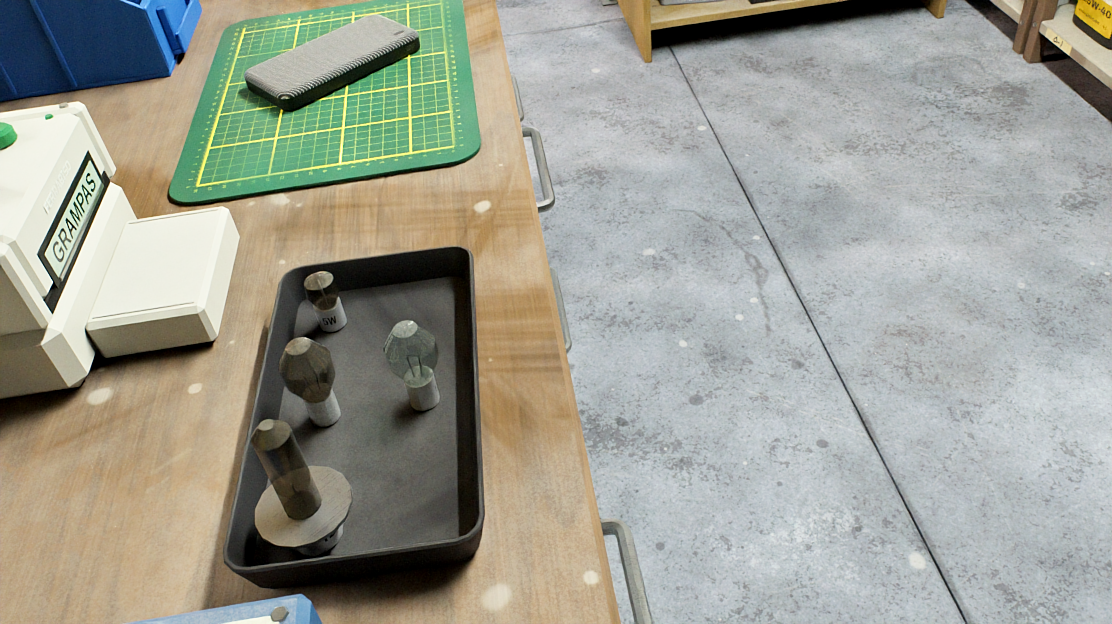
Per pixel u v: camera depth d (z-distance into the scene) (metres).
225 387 0.484
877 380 1.627
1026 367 1.615
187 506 0.426
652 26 2.534
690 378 1.676
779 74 2.483
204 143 0.676
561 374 0.466
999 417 1.539
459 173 0.617
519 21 2.902
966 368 1.627
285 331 0.491
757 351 1.710
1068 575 1.314
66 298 0.482
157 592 0.393
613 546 1.426
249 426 0.427
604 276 1.918
